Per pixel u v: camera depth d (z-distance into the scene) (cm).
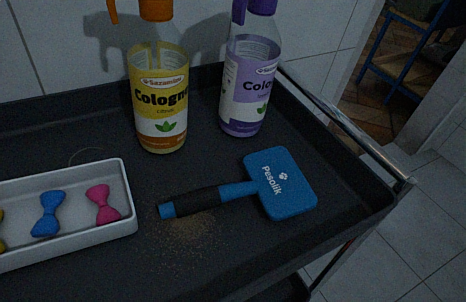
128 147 42.2
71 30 40.0
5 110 39.3
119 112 46.9
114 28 42.6
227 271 32.1
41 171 37.8
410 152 168.7
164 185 38.6
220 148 44.2
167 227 34.7
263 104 42.4
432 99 150.6
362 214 39.2
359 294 113.2
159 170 40.2
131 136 43.7
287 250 34.5
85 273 30.2
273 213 34.8
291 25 58.6
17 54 38.8
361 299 112.0
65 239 29.3
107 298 28.9
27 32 37.7
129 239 33.2
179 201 34.3
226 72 39.8
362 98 203.9
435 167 165.9
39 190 35.2
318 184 41.8
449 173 164.0
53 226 31.3
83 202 35.2
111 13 29.2
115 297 29.0
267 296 62.7
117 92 45.6
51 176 34.4
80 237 30.0
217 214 36.7
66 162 39.2
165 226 34.7
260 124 45.7
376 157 37.9
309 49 65.9
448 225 140.0
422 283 119.2
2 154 38.8
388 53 255.9
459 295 117.7
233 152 44.0
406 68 181.7
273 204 35.6
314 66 70.8
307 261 31.7
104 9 40.3
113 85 44.6
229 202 38.0
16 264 28.9
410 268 122.9
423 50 212.9
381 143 174.3
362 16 67.2
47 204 33.0
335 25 64.8
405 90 186.2
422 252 128.6
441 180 159.6
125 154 41.3
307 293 60.2
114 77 47.7
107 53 44.5
